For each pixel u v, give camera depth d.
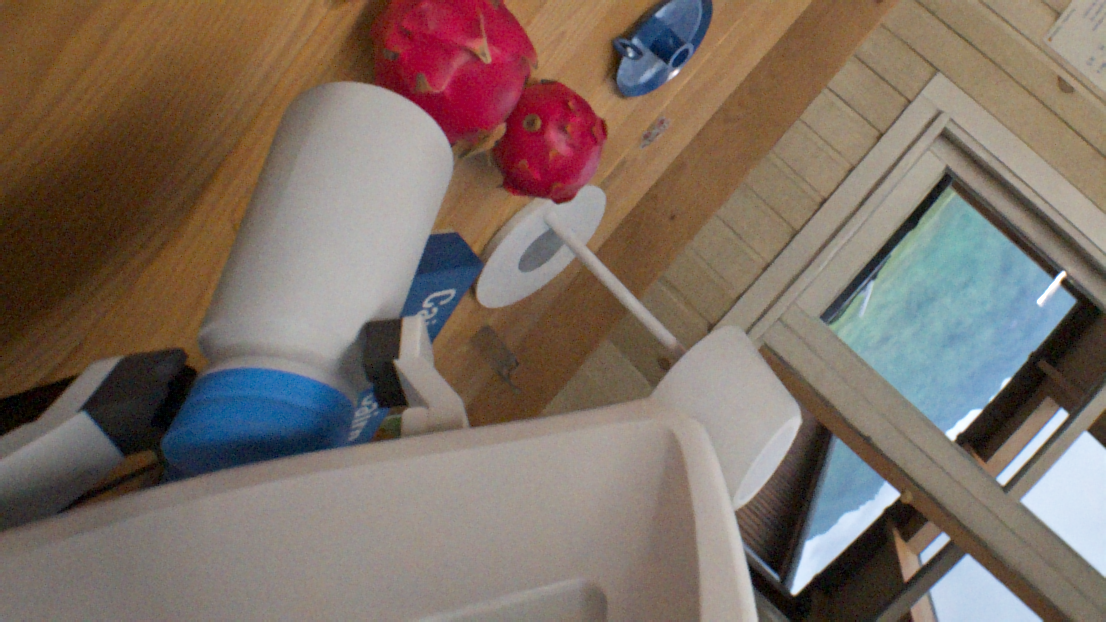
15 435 0.113
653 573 0.099
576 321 1.305
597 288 1.306
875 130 1.271
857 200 1.244
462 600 0.091
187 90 0.271
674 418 0.130
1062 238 1.230
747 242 1.282
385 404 0.147
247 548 0.092
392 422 0.685
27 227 0.259
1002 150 1.203
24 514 0.114
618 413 0.130
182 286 0.342
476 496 0.107
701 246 1.298
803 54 1.290
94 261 0.290
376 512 0.101
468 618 0.091
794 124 1.304
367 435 0.576
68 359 0.318
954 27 1.261
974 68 1.243
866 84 1.280
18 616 0.085
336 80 0.345
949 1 1.270
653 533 0.106
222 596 0.087
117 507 0.096
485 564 0.097
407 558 0.095
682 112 0.809
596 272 0.642
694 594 0.093
